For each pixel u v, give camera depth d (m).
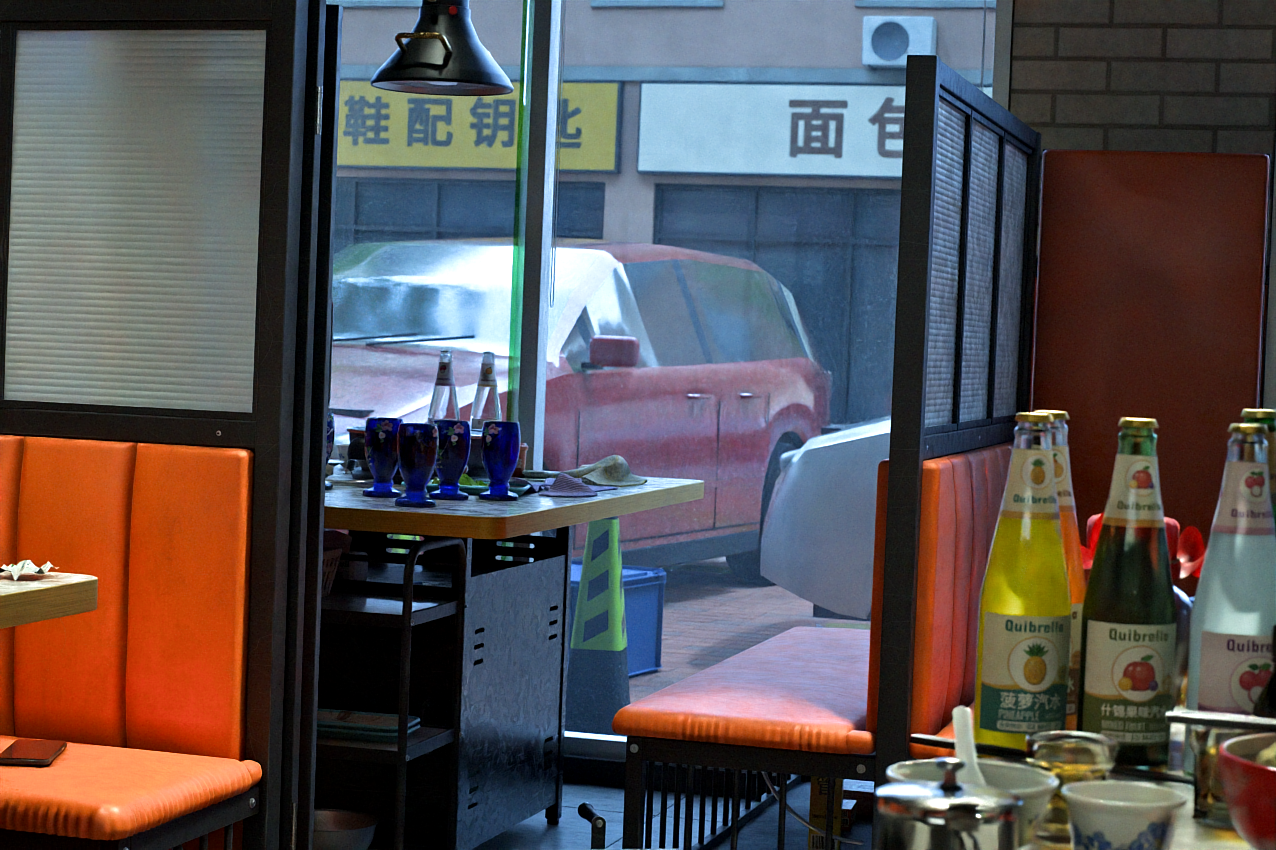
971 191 4.433
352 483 4.817
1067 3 5.394
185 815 3.269
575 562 7.910
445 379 5.468
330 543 4.857
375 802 4.701
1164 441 5.142
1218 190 5.097
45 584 2.874
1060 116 5.405
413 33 4.934
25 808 3.101
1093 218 5.173
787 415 10.599
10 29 3.589
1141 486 1.839
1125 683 1.827
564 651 5.248
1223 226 5.096
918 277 3.895
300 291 3.516
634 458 9.126
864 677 4.496
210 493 3.466
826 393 11.224
